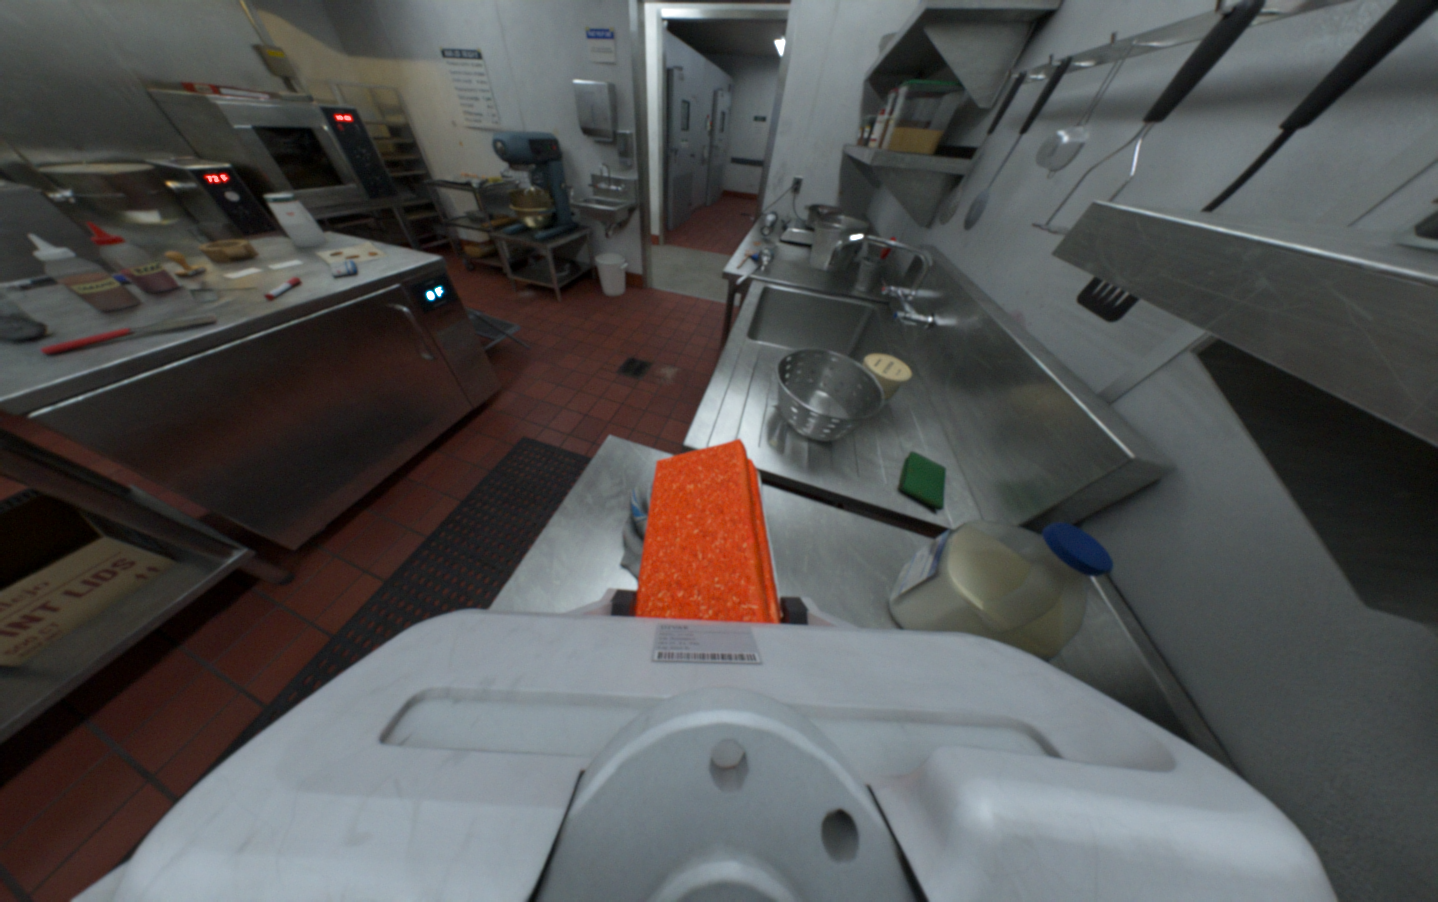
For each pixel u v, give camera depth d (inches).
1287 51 13.86
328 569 44.44
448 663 3.15
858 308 48.25
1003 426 21.29
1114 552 15.50
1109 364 17.80
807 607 5.37
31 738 31.49
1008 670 3.36
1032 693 3.03
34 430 58.19
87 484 27.68
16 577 33.99
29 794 29.05
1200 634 12.26
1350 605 9.58
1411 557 7.51
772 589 6.26
